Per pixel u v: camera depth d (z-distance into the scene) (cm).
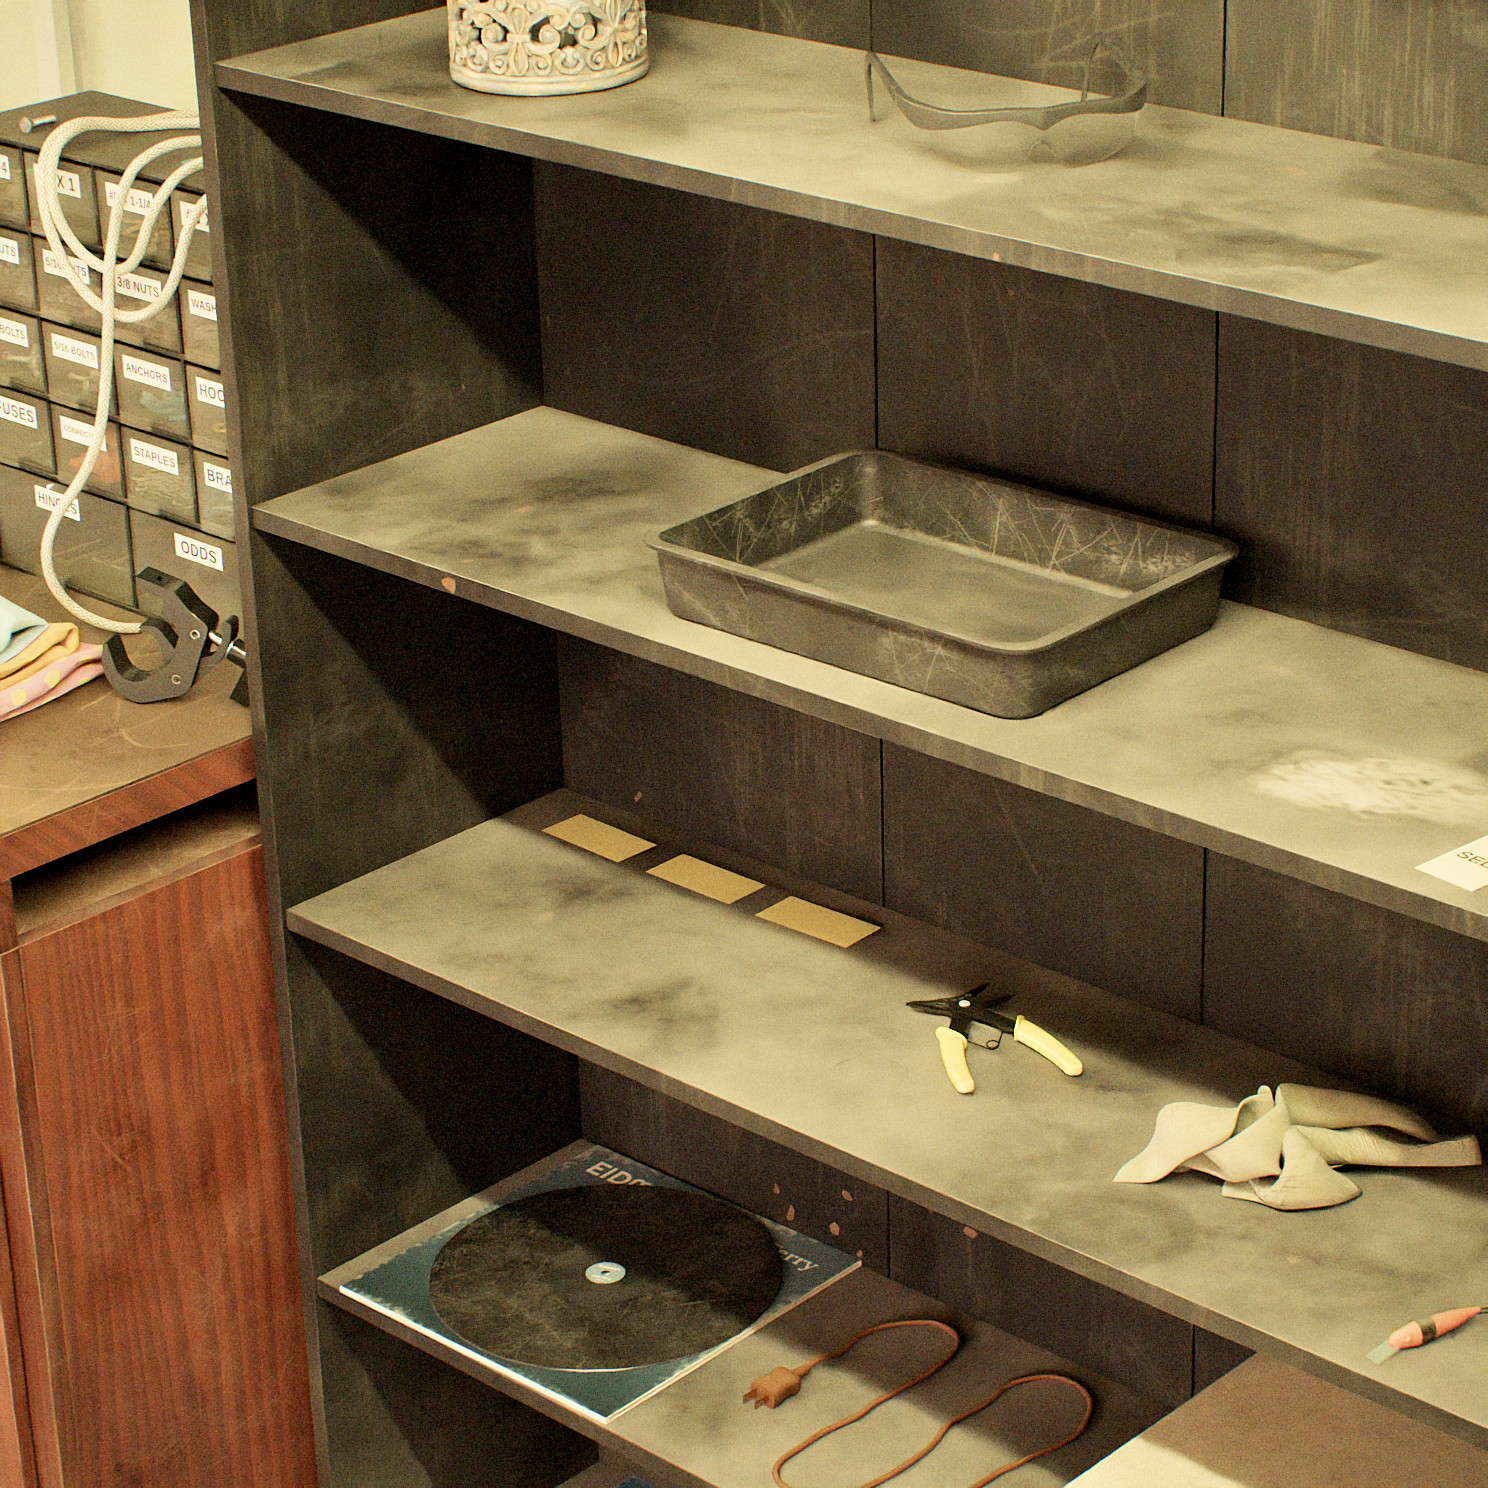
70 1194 308.9
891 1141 272.6
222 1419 328.8
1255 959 281.7
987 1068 282.2
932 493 282.9
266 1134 323.7
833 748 306.0
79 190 321.9
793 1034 288.0
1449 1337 247.0
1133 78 251.7
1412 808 238.8
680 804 321.3
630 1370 308.8
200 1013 314.3
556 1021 290.9
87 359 328.8
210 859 312.0
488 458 305.1
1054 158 250.5
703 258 298.6
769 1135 276.8
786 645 264.7
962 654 253.0
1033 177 246.2
